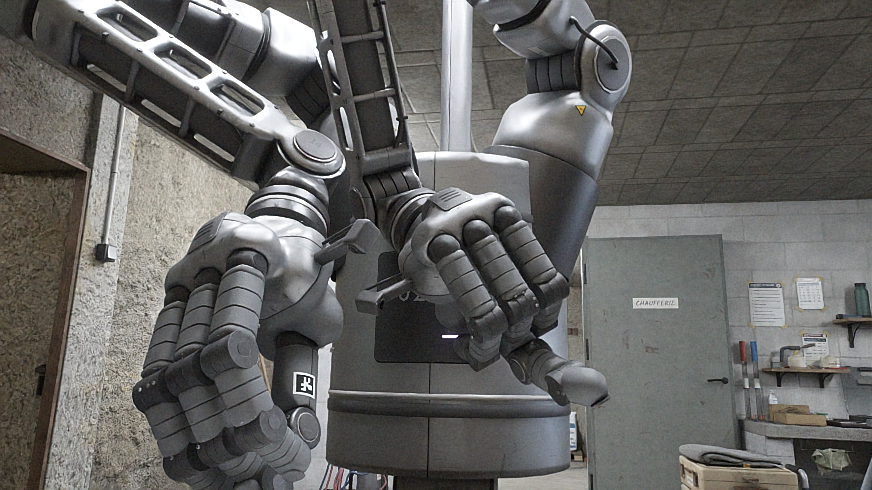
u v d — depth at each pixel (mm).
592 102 912
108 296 3008
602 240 4594
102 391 3022
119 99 666
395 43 2488
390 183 756
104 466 3022
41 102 2697
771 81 2746
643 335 4388
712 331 4288
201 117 656
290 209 581
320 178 649
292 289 514
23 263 2873
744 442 4170
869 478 1787
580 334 8696
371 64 729
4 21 642
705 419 4186
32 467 2633
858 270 4355
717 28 2345
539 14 853
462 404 755
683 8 2223
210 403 441
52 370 2712
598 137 895
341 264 883
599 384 523
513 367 606
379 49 2537
